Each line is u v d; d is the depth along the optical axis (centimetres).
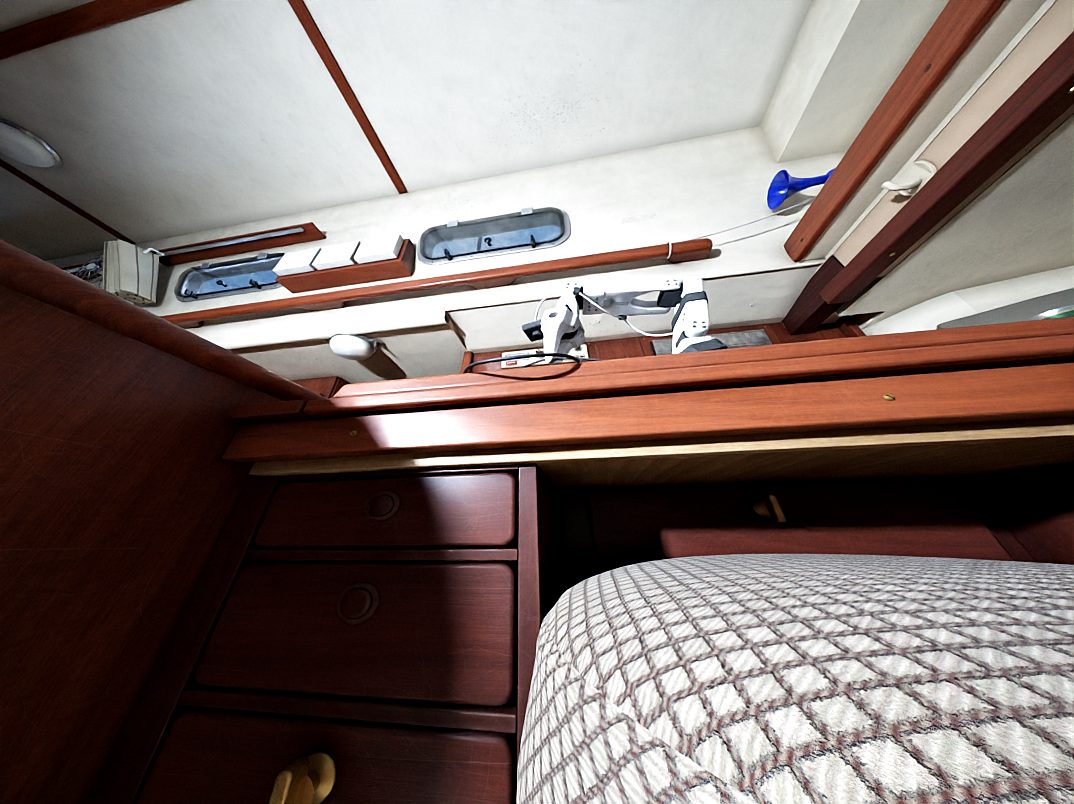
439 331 89.4
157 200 103.6
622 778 6.7
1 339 17.5
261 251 105.2
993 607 8.2
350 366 107.6
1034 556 31.3
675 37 70.7
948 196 46.9
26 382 18.2
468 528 23.2
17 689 16.8
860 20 58.7
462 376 26.5
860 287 64.8
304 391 35.4
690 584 13.0
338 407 26.3
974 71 41.8
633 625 10.5
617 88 78.8
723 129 87.3
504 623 19.6
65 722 18.1
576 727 8.5
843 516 34.7
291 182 98.9
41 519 18.1
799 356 22.3
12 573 17.0
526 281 83.0
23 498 17.6
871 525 33.8
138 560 21.8
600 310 44.9
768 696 6.4
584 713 8.4
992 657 6.2
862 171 53.3
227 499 27.6
